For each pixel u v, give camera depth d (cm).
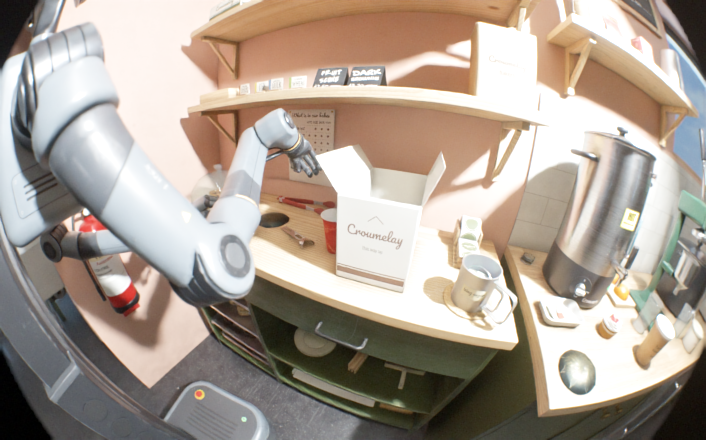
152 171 15.3
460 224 67.3
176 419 45.1
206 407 55.9
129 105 54.1
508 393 32.2
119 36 35.8
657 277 21.6
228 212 27.1
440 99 41.2
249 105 72.2
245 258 24.2
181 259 17.2
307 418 77.7
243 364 101.0
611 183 27.0
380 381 71.4
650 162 17.5
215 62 86.2
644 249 37.9
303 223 76.2
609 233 28.4
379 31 59.7
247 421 55.9
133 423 15.8
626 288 30.8
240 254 23.5
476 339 35.6
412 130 68.9
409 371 74.5
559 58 39.5
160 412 55.4
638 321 22.1
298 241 65.3
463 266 41.3
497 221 67.7
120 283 51.5
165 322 84.0
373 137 74.8
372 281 48.8
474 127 60.8
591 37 22.2
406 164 73.9
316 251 61.2
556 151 50.7
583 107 41.0
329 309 48.3
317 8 54.1
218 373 91.3
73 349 13.4
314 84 59.1
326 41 67.2
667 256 18.5
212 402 59.1
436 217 76.2
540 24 37.5
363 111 72.7
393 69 63.5
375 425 76.0
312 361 78.7
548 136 50.5
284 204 90.8
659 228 31.2
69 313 71.5
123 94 49.7
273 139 45.3
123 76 46.4
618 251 27.0
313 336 88.7
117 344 53.9
